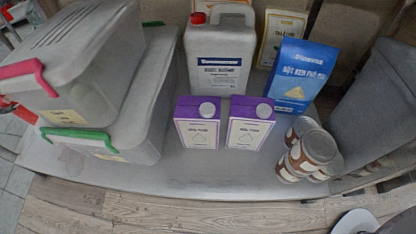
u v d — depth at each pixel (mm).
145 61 373
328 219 475
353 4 465
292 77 387
